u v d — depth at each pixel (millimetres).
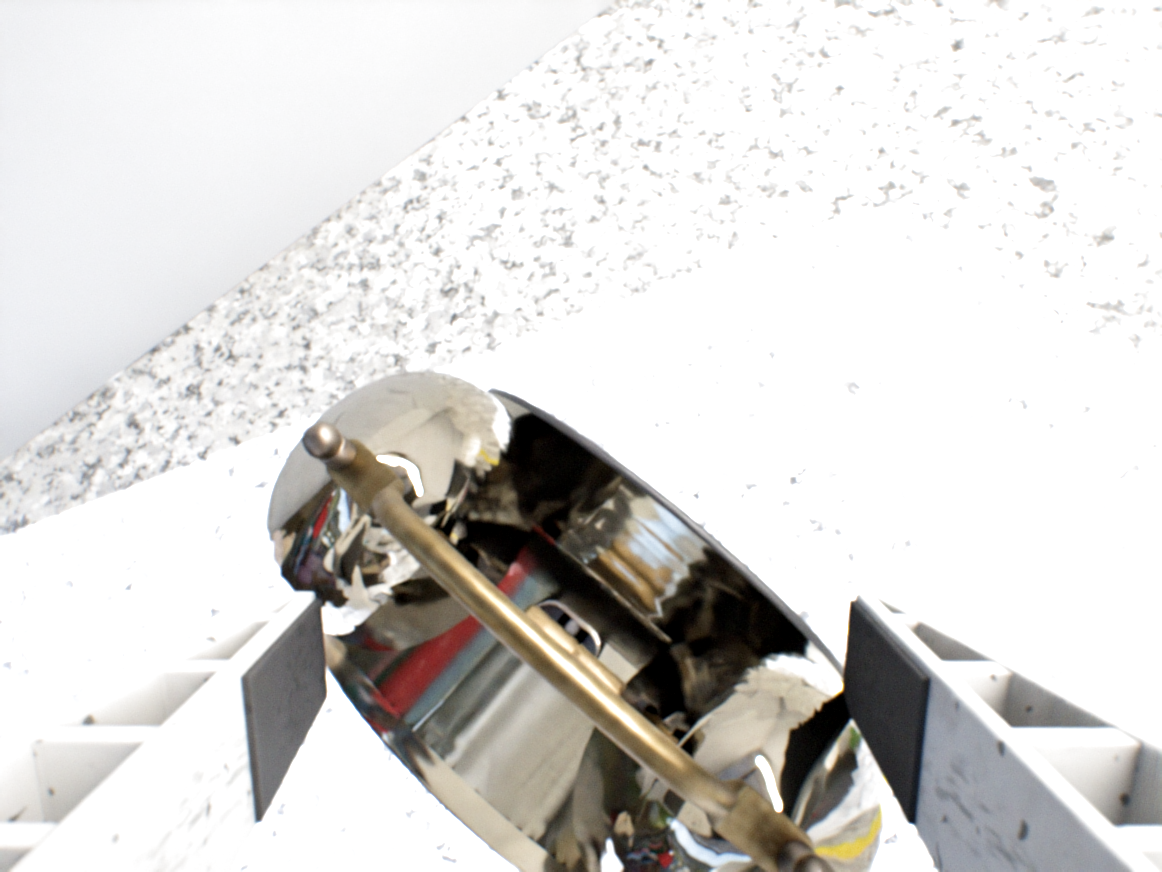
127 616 511
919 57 580
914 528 435
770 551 445
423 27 575
